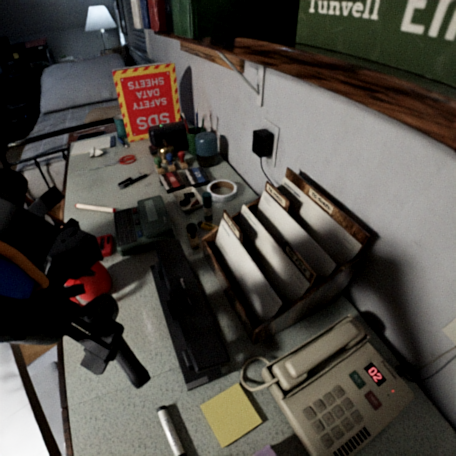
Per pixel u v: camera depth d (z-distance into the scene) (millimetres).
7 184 331
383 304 468
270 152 674
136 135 1117
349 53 153
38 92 3166
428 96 97
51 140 1643
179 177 870
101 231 705
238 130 838
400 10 113
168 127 980
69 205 793
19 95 2692
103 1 3236
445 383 361
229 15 210
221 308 537
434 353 375
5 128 3490
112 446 344
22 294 180
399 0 111
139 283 581
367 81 122
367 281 495
